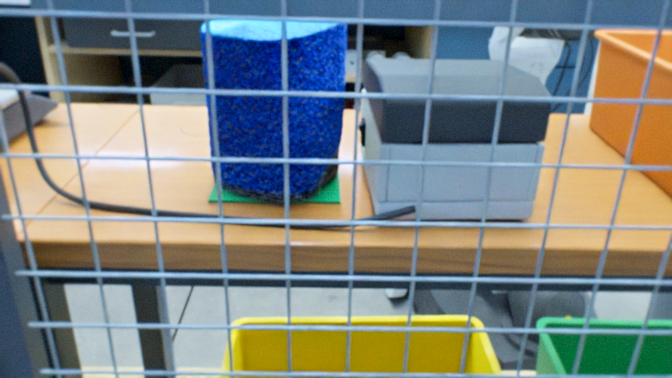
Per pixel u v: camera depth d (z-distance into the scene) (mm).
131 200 585
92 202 564
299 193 578
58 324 488
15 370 494
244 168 574
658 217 583
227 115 558
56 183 579
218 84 552
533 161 532
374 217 537
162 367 989
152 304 934
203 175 643
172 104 2083
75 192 597
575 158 717
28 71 2540
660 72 633
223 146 577
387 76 526
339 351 996
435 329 496
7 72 548
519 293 1489
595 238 542
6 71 546
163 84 2227
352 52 1980
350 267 472
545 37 1384
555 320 991
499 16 406
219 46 535
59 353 595
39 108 758
